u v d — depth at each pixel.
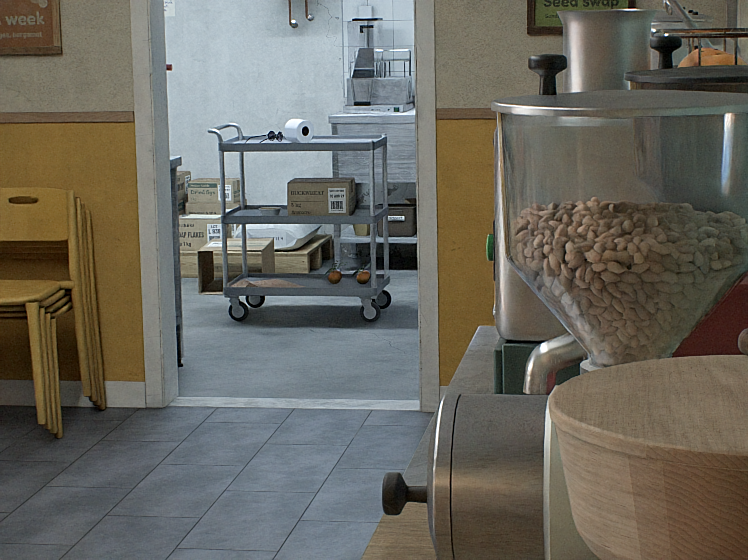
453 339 6.579
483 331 3.514
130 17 6.565
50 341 6.275
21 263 6.789
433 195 6.497
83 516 5.366
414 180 9.909
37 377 6.151
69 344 6.812
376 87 10.164
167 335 6.816
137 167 6.651
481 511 1.342
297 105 10.590
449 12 6.389
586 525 0.885
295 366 7.509
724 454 0.802
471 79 6.416
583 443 0.861
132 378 6.795
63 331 6.807
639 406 0.887
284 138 8.836
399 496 1.367
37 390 6.154
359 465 5.893
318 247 10.194
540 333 1.984
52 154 6.701
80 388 6.826
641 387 0.929
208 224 10.007
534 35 6.356
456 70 6.419
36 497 5.584
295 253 9.863
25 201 6.604
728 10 5.071
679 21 3.737
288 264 9.878
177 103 10.700
